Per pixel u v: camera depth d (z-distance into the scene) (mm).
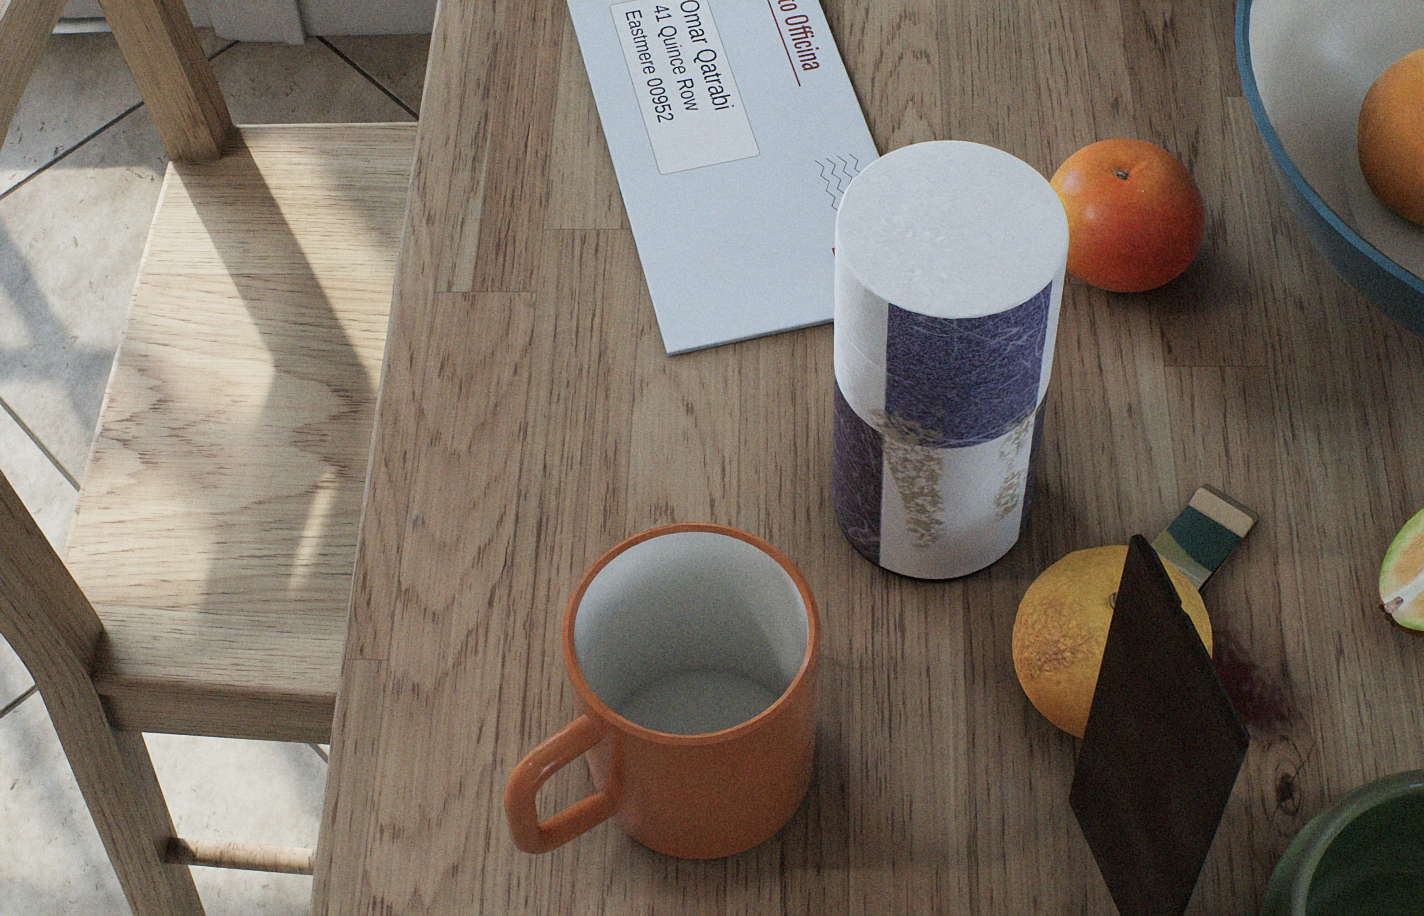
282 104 2043
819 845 768
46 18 1163
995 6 1002
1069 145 950
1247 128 952
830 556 836
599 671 764
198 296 1319
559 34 1004
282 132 1394
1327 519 834
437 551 846
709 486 857
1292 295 897
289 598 1194
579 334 903
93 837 1617
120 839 1339
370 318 1303
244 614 1189
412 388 892
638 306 910
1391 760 773
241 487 1237
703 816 731
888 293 704
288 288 1319
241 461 1248
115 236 1960
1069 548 833
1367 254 799
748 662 792
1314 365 876
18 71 1138
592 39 996
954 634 814
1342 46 941
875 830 770
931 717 795
